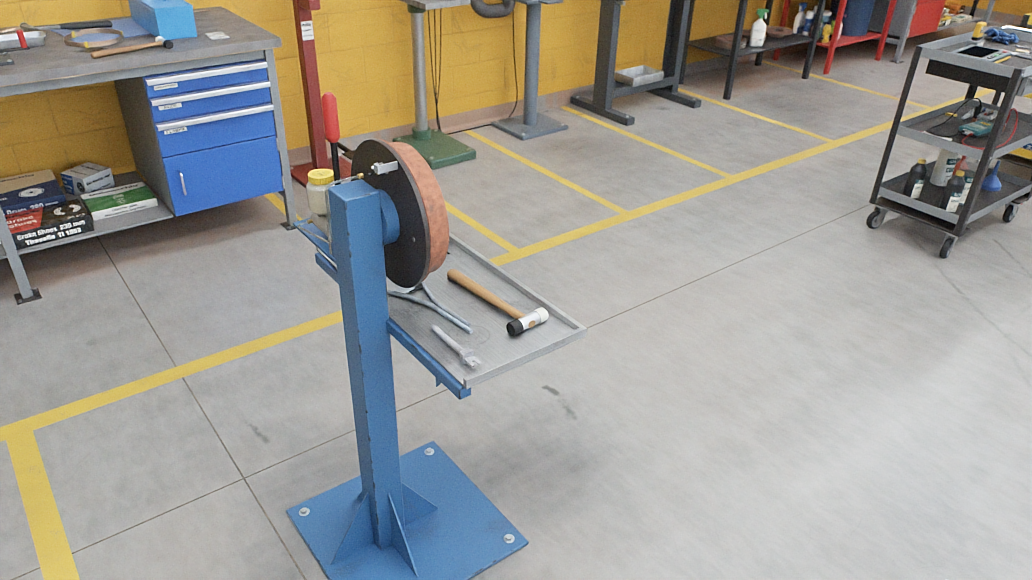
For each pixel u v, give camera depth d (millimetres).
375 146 1577
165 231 3638
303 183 4091
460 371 1551
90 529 2124
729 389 2712
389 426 1874
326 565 2025
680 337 2980
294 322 3010
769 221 3870
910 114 5370
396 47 4416
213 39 3180
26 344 2849
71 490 2244
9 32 3216
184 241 3558
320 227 1733
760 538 2148
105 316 3018
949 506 2265
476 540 2106
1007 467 2409
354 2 4145
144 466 2333
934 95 5768
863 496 2291
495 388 2688
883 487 2324
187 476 2301
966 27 7786
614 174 4343
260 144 3422
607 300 3198
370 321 1690
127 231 3630
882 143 4864
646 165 4467
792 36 5948
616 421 2554
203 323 2991
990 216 3977
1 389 2626
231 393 2634
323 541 2092
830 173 4424
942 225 3544
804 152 4699
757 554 2101
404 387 2682
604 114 5169
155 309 3068
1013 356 2920
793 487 2316
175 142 3193
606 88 5084
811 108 5438
